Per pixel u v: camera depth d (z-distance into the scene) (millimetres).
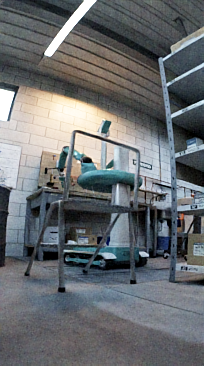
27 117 2650
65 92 2965
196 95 1258
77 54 2303
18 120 2586
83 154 1852
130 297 801
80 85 3064
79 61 2453
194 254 1077
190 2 1304
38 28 1783
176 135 1244
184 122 1211
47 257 2596
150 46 2096
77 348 379
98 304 699
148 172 3821
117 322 532
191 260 1089
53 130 2858
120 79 2864
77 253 1880
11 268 1484
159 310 635
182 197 4037
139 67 2549
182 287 982
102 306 677
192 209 1053
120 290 922
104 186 1830
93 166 1828
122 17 1627
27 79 2625
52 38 1976
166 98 1199
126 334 454
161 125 4136
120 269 1655
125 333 460
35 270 1449
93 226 3159
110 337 437
